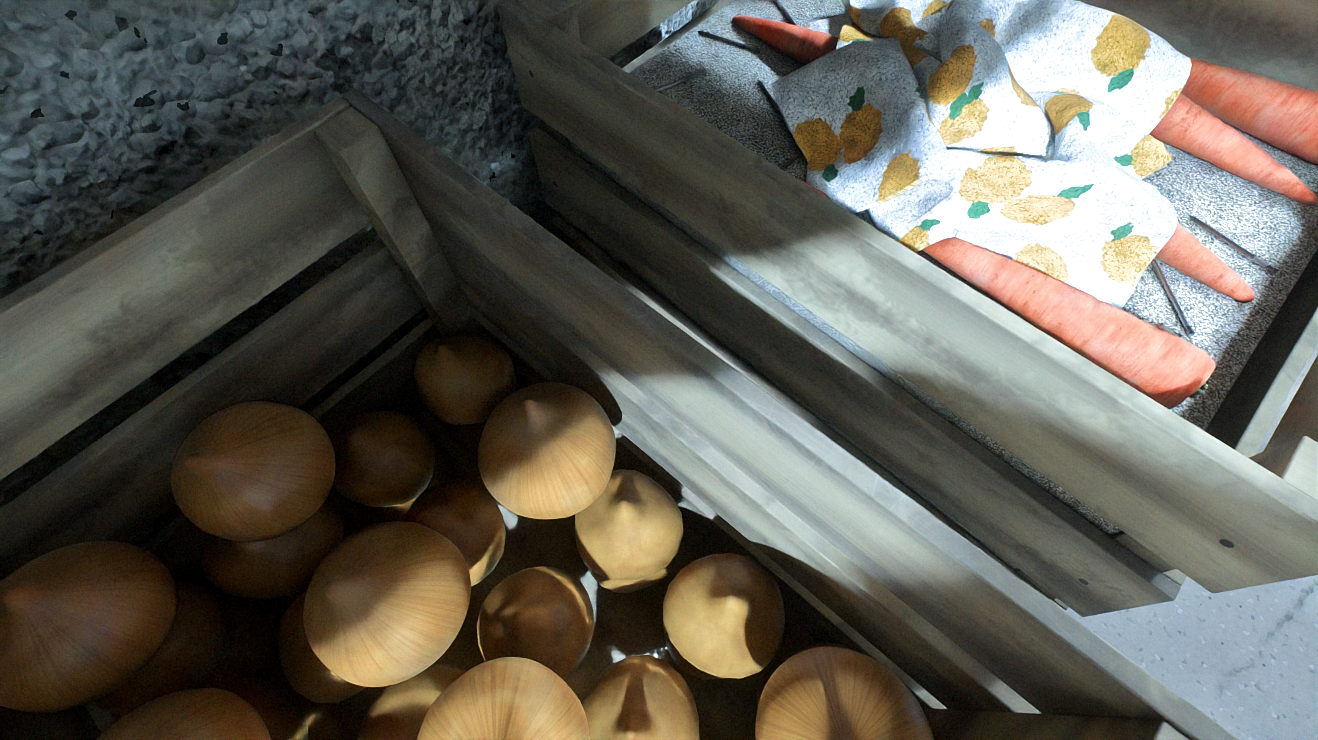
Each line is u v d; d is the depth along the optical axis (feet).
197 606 1.171
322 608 0.875
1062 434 0.883
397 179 1.127
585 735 0.871
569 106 1.244
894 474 1.364
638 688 1.076
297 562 1.206
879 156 1.153
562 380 1.385
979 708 0.974
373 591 0.875
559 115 1.296
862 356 1.155
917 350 0.983
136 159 1.168
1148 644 1.808
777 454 0.831
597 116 1.194
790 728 0.822
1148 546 0.912
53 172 1.083
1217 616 1.841
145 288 0.985
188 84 1.152
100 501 1.153
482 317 1.579
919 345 0.972
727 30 1.482
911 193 1.116
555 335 1.192
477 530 1.212
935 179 1.094
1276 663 1.782
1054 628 0.655
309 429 1.073
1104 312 0.987
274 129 1.315
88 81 1.041
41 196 1.092
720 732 1.347
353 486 1.267
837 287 1.020
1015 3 1.168
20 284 1.154
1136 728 0.644
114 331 0.989
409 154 1.028
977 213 1.177
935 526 0.706
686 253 1.300
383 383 1.560
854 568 0.980
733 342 1.419
